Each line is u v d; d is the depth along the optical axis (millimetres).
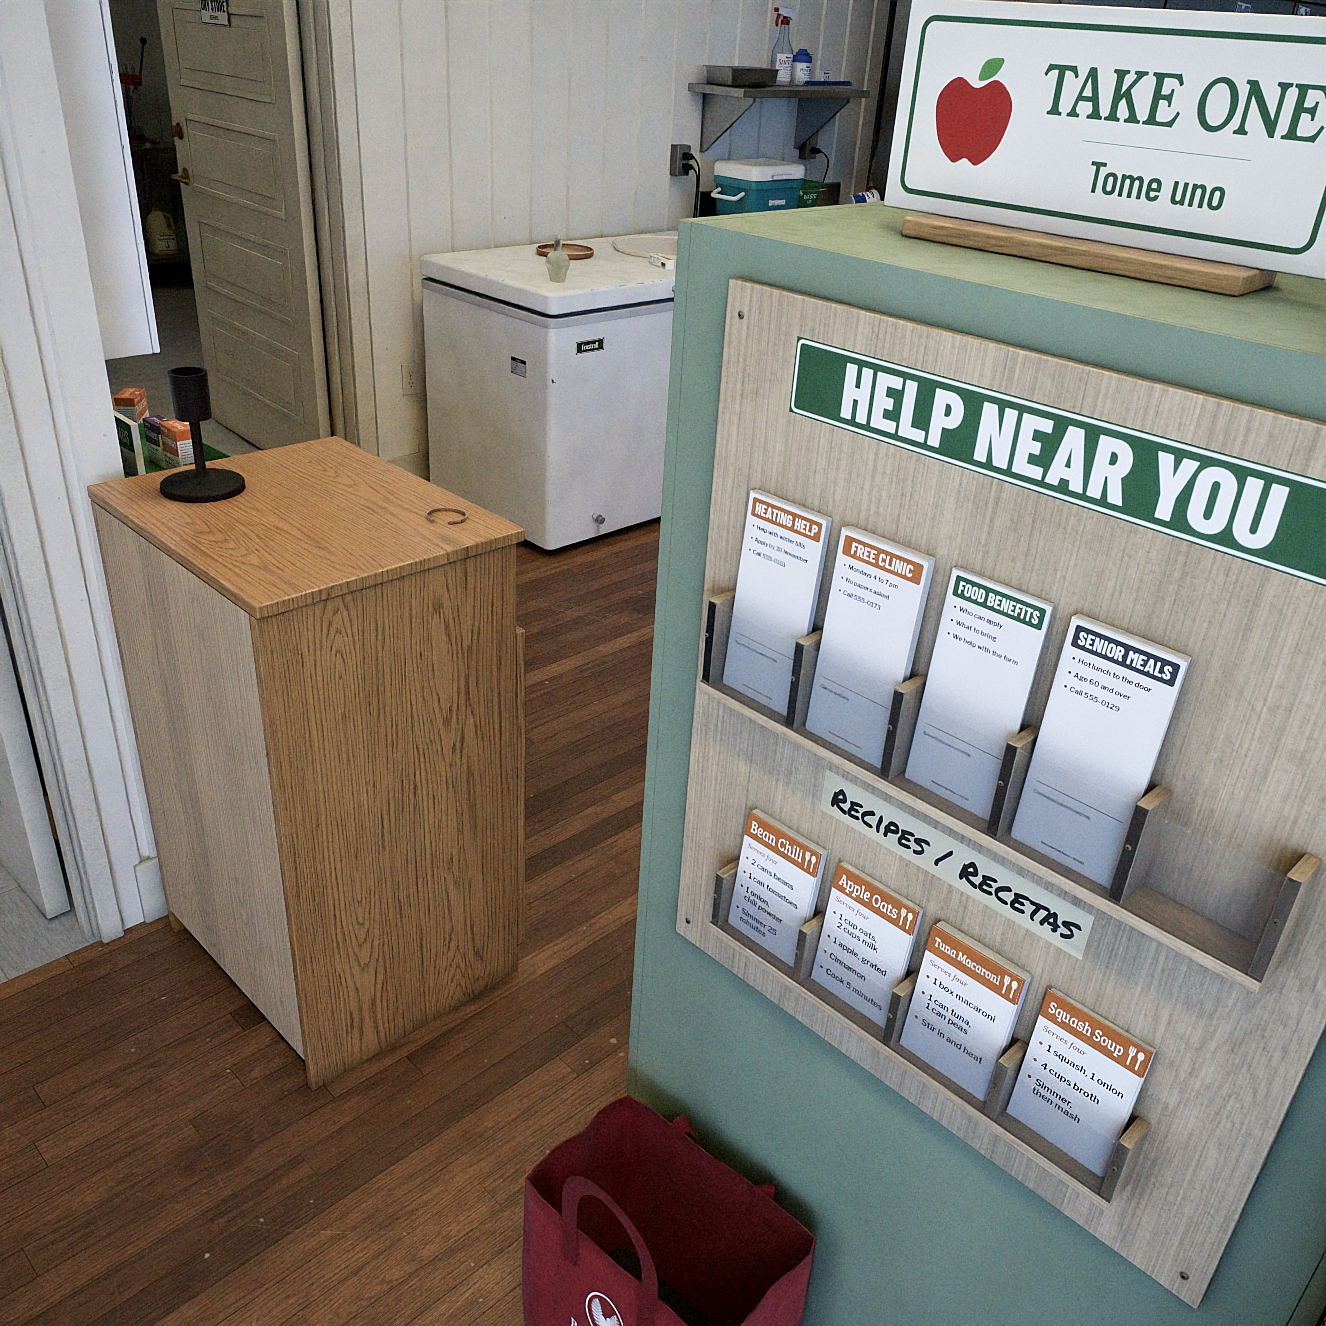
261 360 4507
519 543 4107
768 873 1307
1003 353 935
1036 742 1001
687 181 4886
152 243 7040
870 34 5338
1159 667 908
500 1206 1841
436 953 2100
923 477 1024
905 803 1155
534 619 3606
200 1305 1675
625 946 2369
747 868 1329
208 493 1862
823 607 1153
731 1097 1546
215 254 4546
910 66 1118
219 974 2237
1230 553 856
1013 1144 1130
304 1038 1959
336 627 1675
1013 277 977
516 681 1983
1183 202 996
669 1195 1664
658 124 4665
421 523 1839
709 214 4891
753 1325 1392
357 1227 1795
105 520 1880
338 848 1840
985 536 998
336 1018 1983
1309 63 905
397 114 3884
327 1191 1846
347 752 1778
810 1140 1452
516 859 2157
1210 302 931
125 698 2140
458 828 2015
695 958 1508
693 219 1152
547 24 4147
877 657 1094
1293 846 889
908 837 1165
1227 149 961
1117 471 897
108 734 2143
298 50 3740
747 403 1142
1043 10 1022
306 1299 1692
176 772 2012
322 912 1868
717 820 1371
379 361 4191
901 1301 1420
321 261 4043
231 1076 2030
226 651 1684
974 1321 1336
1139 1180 1090
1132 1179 1096
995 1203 1253
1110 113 1012
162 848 2209
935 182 1138
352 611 1684
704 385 1193
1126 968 1029
